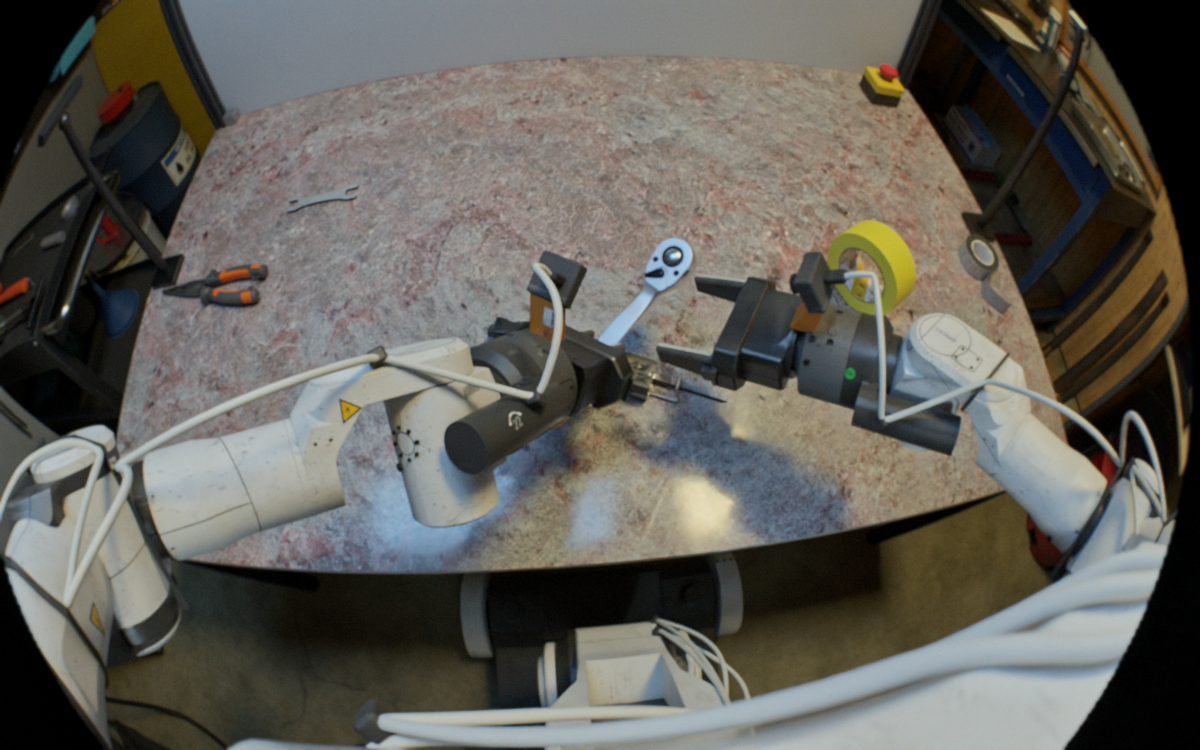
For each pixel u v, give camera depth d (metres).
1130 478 0.223
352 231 0.784
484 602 1.080
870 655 1.164
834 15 0.851
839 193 0.821
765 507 0.615
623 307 0.725
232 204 0.824
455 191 0.813
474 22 0.864
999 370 0.351
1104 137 0.801
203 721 1.036
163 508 0.249
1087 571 0.060
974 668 0.055
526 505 0.618
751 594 1.250
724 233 0.778
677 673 0.493
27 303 0.619
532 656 1.045
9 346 0.633
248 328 0.716
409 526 0.606
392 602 1.239
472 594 1.078
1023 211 1.619
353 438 0.649
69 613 0.117
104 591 0.184
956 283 0.753
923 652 0.061
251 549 0.585
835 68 0.979
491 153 0.847
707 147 0.855
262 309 0.729
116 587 0.204
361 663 1.169
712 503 0.618
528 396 0.357
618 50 0.954
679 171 0.830
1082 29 0.284
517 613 1.010
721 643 1.202
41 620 0.090
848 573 1.261
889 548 1.283
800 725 0.070
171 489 0.255
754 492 0.623
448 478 0.356
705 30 0.911
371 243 0.773
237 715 1.066
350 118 0.902
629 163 0.836
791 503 0.616
